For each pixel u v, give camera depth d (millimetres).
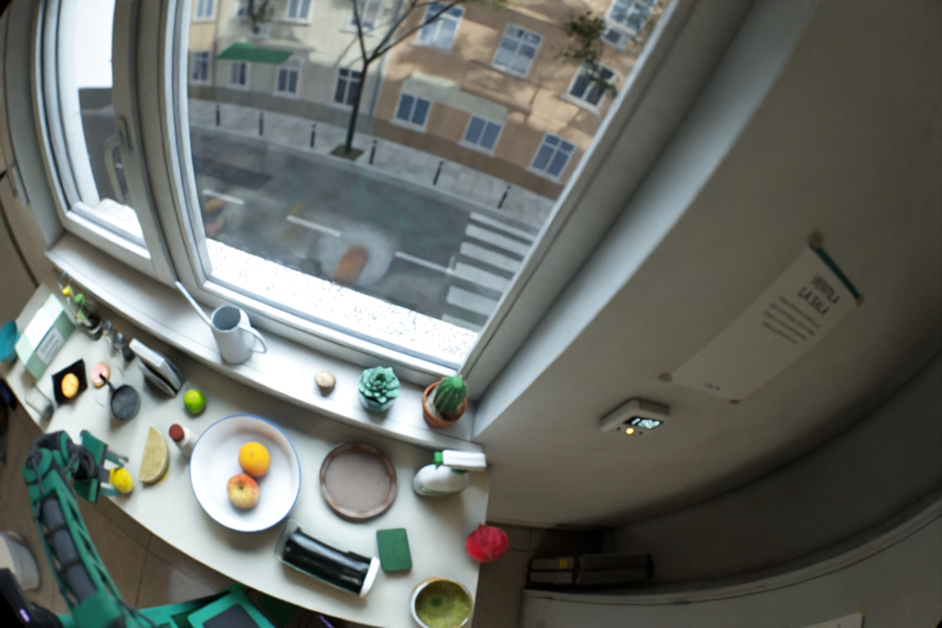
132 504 386
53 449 176
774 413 528
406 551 580
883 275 250
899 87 92
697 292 339
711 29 213
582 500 1051
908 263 218
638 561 1121
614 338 411
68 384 402
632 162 344
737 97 212
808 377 431
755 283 315
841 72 127
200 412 608
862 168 178
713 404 510
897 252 218
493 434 664
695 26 217
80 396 434
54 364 413
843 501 504
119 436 457
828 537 488
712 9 197
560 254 453
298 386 644
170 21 219
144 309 571
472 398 766
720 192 252
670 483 877
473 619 1124
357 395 683
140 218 452
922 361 346
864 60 103
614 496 997
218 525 475
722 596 466
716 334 383
